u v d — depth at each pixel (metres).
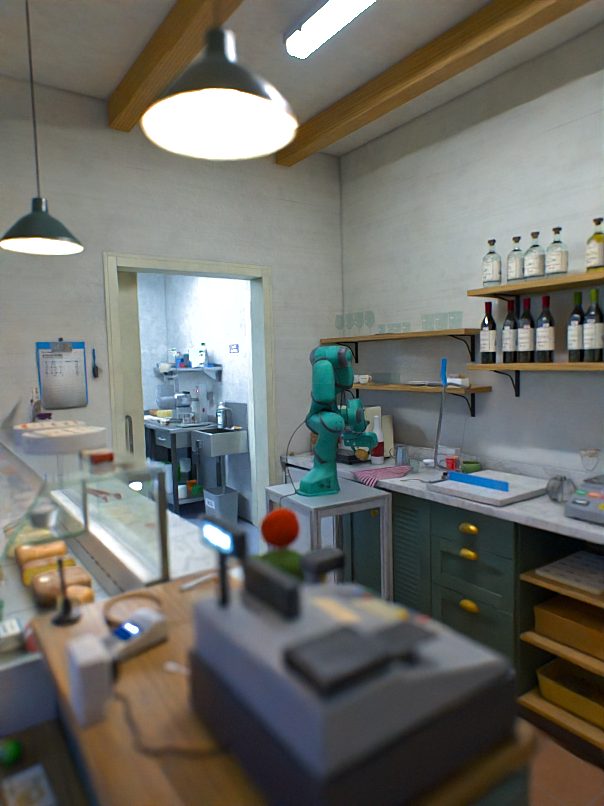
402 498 2.692
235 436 4.993
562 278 2.264
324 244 3.699
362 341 3.570
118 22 2.203
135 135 2.945
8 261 2.628
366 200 3.551
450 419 3.100
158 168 3.025
